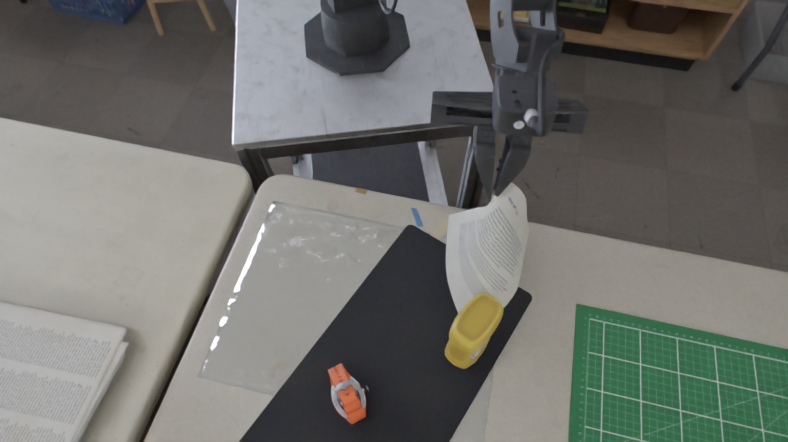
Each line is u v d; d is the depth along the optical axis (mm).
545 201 1694
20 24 2187
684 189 1711
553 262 764
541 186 1725
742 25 2124
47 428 621
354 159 1482
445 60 947
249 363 693
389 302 732
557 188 1720
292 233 796
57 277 763
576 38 1942
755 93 1928
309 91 911
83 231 803
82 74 2029
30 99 1962
